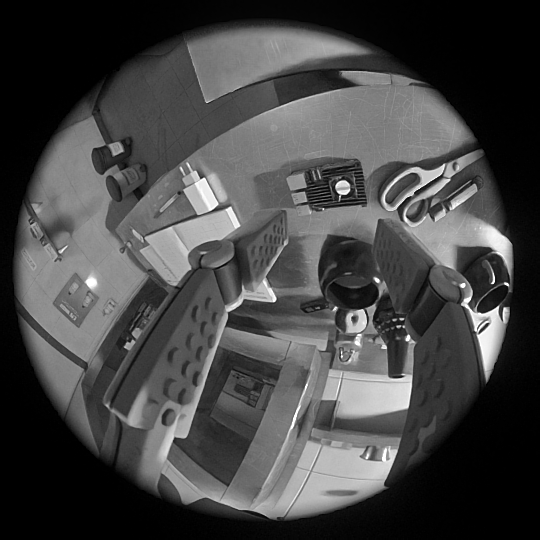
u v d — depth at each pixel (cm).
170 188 27.4
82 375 81.9
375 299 20.6
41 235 52.8
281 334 59.5
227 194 24.7
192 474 18.0
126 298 147.0
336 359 43.6
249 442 51.9
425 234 16.0
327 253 23.2
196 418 66.2
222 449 41.8
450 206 10.2
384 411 26.7
